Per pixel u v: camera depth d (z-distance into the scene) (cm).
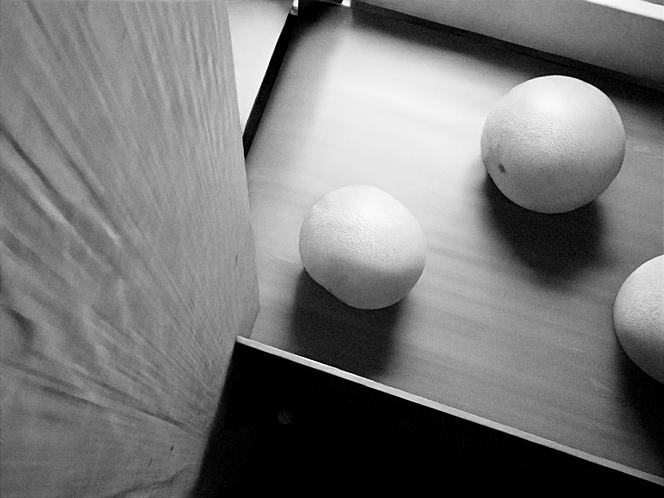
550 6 63.4
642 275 56.0
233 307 45.0
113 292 19.4
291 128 68.7
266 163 68.3
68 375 17.8
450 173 66.4
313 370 52.5
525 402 60.1
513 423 59.6
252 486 152.5
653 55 64.8
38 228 13.5
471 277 63.4
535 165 57.1
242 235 39.2
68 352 17.3
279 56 183.8
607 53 66.6
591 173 56.7
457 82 69.2
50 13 11.5
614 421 59.5
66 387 18.0
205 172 25.7
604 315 62.1
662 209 64.8
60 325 16.2
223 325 43.0
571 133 55.9
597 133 56.1
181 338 31.1
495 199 65.5
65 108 13.0
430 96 68.8
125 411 25.0
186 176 23.2
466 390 60.5
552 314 62.2
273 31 70.1
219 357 45.9
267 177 67.5
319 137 67.8
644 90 68.4
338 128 68.1
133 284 21.0
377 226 54.8
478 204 65.4
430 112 68.3
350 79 69.6
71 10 12.1
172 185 21.9
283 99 70.8
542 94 57.6
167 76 18.2
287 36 154.0
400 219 55.6
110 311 19.6
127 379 23.9
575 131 55.9
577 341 61.5
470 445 63.6
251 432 115.3
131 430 27.0
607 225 64.5
